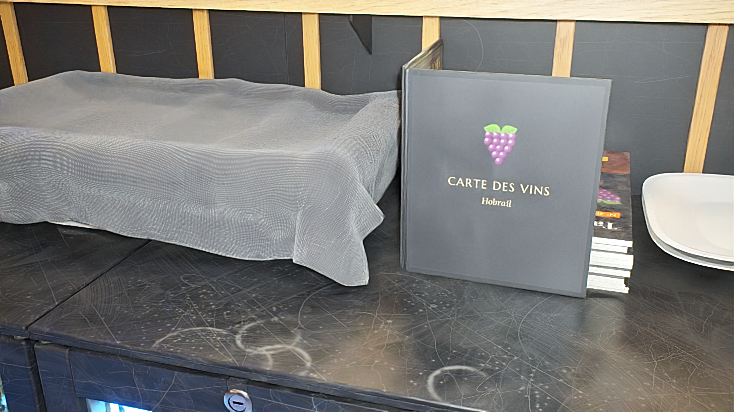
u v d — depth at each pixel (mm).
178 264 776
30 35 1204
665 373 585
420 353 613
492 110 663
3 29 1216
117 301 702
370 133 809
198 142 861
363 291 716
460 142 684
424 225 729
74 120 937
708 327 650
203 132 905
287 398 594
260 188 727
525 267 708
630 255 689
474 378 579
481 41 983
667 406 545
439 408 553
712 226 814
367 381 576
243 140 844
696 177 927
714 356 607
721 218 835
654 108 947
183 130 902
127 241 833
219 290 720
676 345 623
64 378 667
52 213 829
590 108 633
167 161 755
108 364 643
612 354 610
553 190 671
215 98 1029
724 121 927
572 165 656
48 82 1051
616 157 930
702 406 545
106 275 753
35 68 1225
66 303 699
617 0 813
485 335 639
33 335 663
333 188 710
